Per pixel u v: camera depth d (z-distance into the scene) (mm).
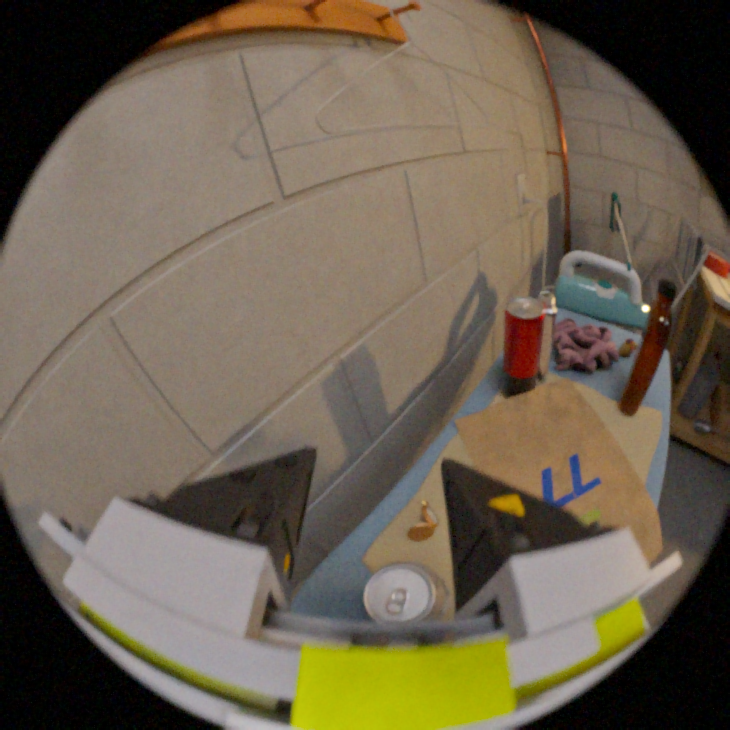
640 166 714
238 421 316
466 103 403
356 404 462
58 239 118
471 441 403
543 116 742
